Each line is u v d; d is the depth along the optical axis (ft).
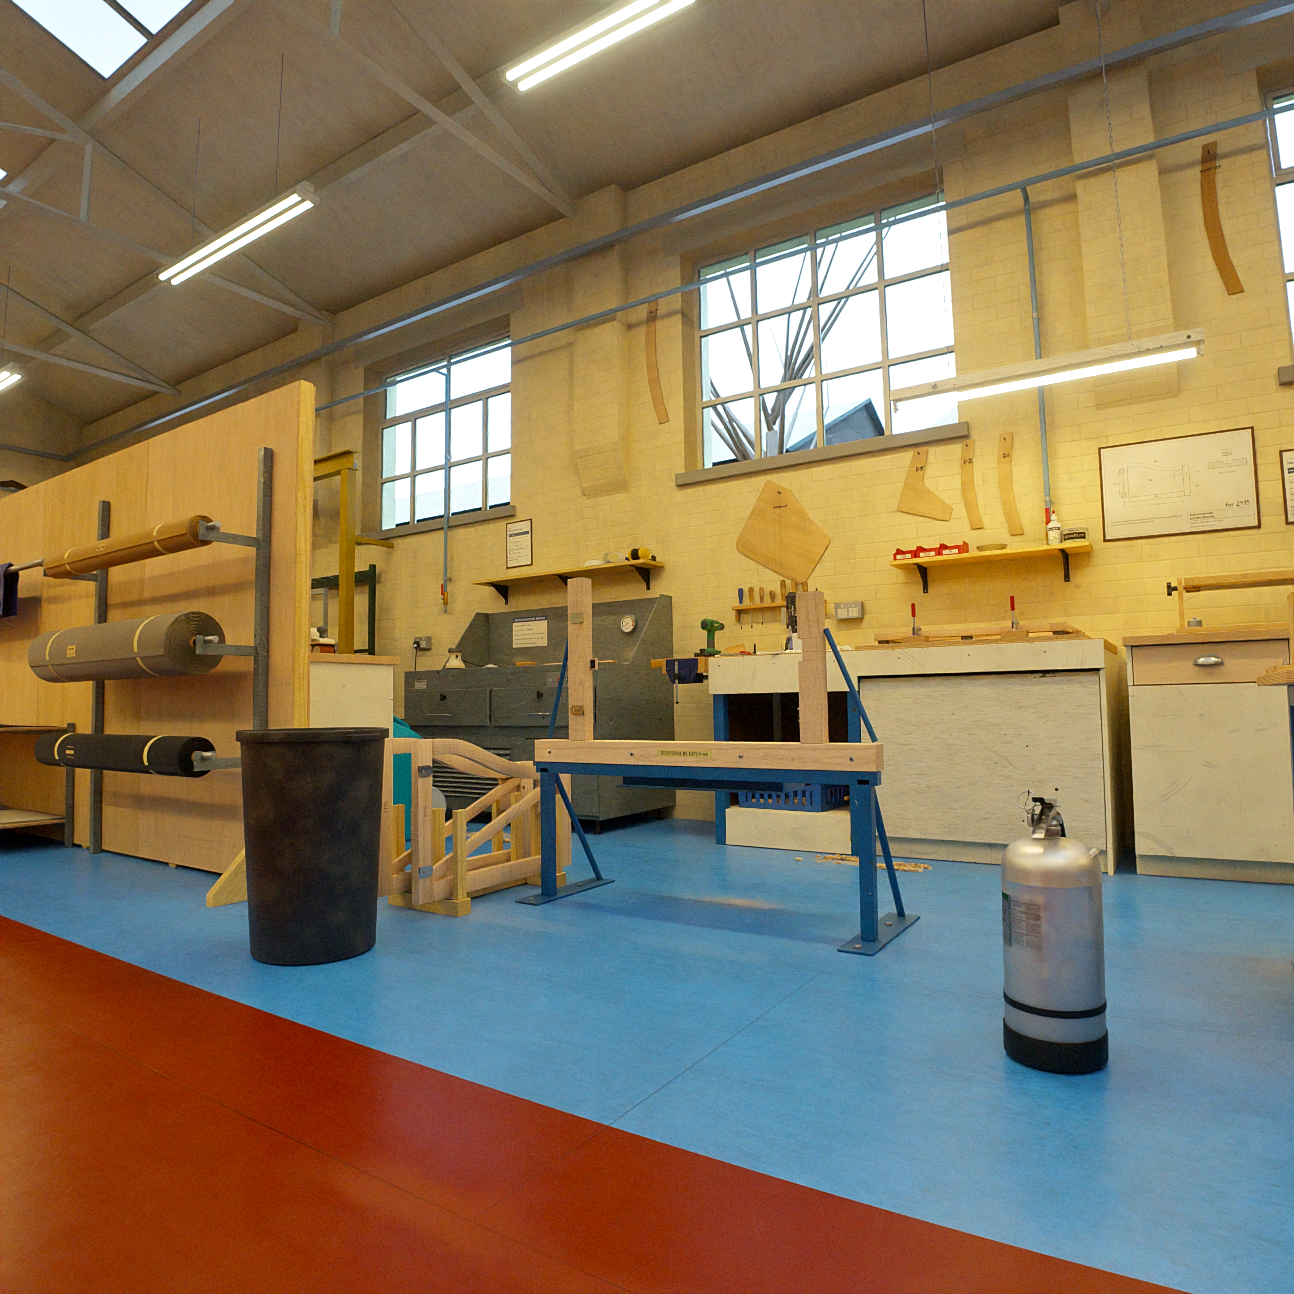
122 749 10.589
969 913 8.677
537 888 10.298
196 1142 4.206
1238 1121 4.191
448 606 20.158
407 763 14.119
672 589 16.733
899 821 11.773
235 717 10.988
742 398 16.717
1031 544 13.131
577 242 18.033
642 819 16.345
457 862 8.997
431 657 20.392
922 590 14.039
